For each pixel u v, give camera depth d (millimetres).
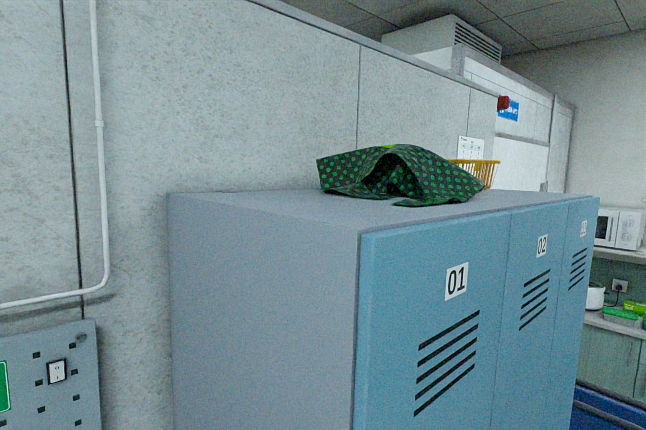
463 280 408
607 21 2477
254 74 687
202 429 560
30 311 494
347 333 313
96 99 497
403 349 338
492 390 522
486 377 499
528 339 618
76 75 498
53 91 483
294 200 529
